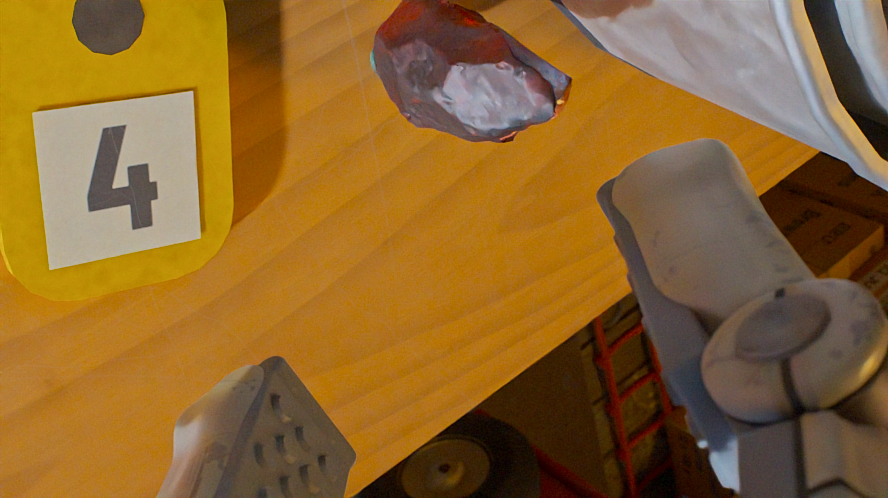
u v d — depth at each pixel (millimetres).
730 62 183
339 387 235
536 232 256
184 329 207
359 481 248
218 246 202
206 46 187
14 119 171
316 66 205
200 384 213
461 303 249
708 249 82
